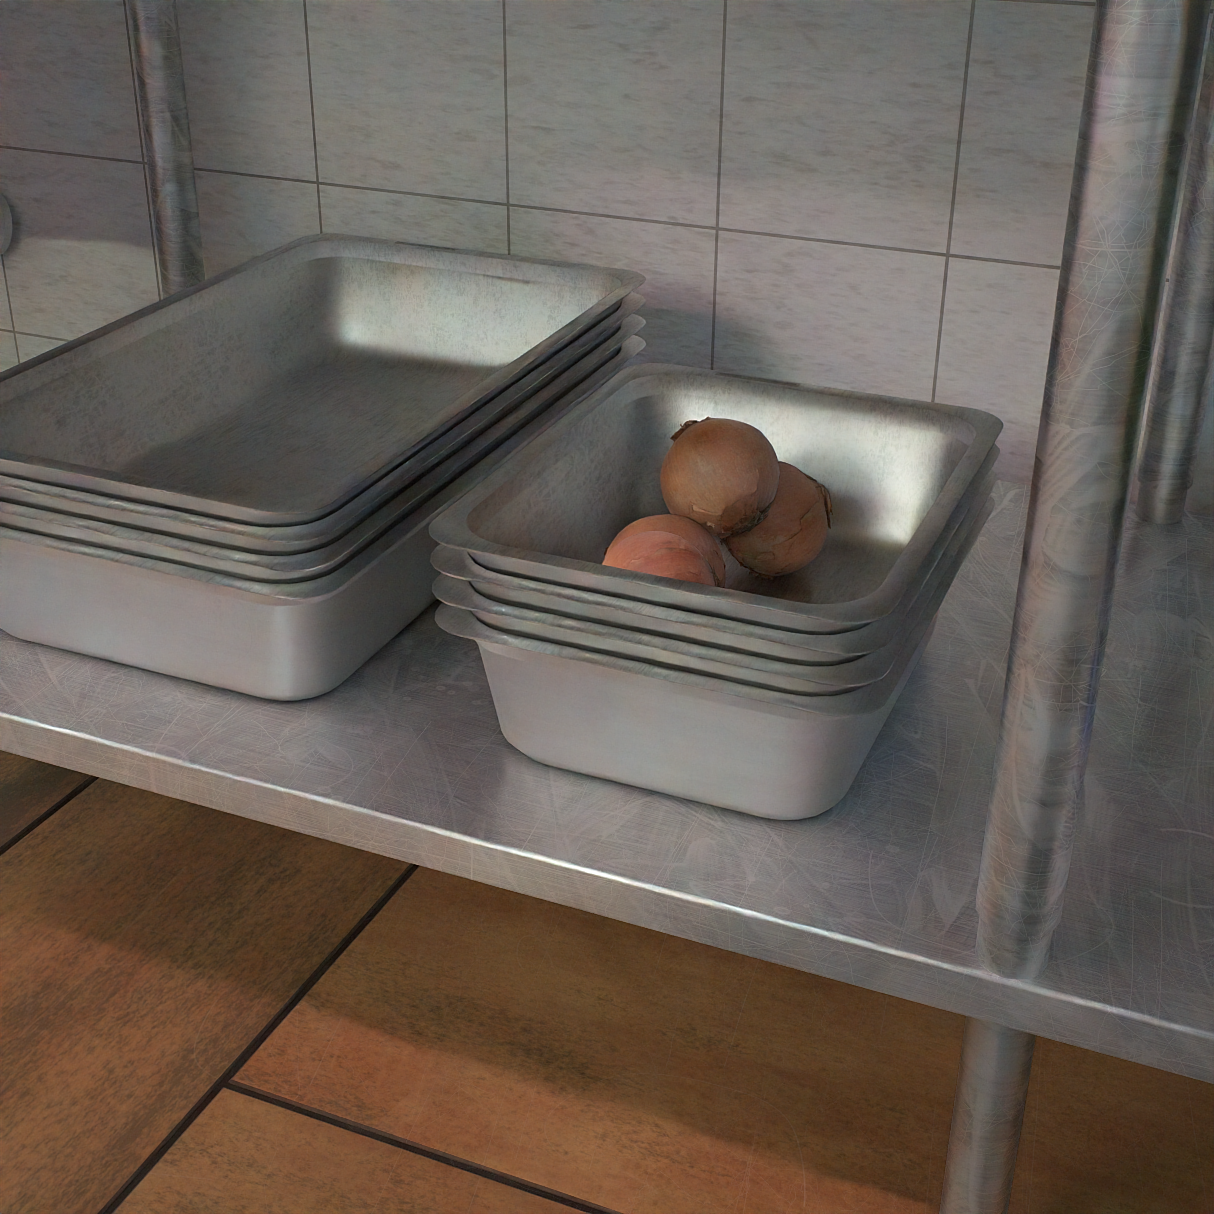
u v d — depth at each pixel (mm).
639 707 932
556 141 1467
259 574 994
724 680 894
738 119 1393
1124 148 643
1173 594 1204
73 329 1780
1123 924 870
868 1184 1013
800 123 1373
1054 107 1289
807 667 869
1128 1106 1071
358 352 1486
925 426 1107
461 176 1518
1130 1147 1040
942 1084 1088
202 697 1071
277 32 1532
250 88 1568
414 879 1281
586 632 903
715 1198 1003
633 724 941
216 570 1009
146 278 1712
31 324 1801
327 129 1554
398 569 1094
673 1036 1128
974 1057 864
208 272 1678
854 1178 1017
